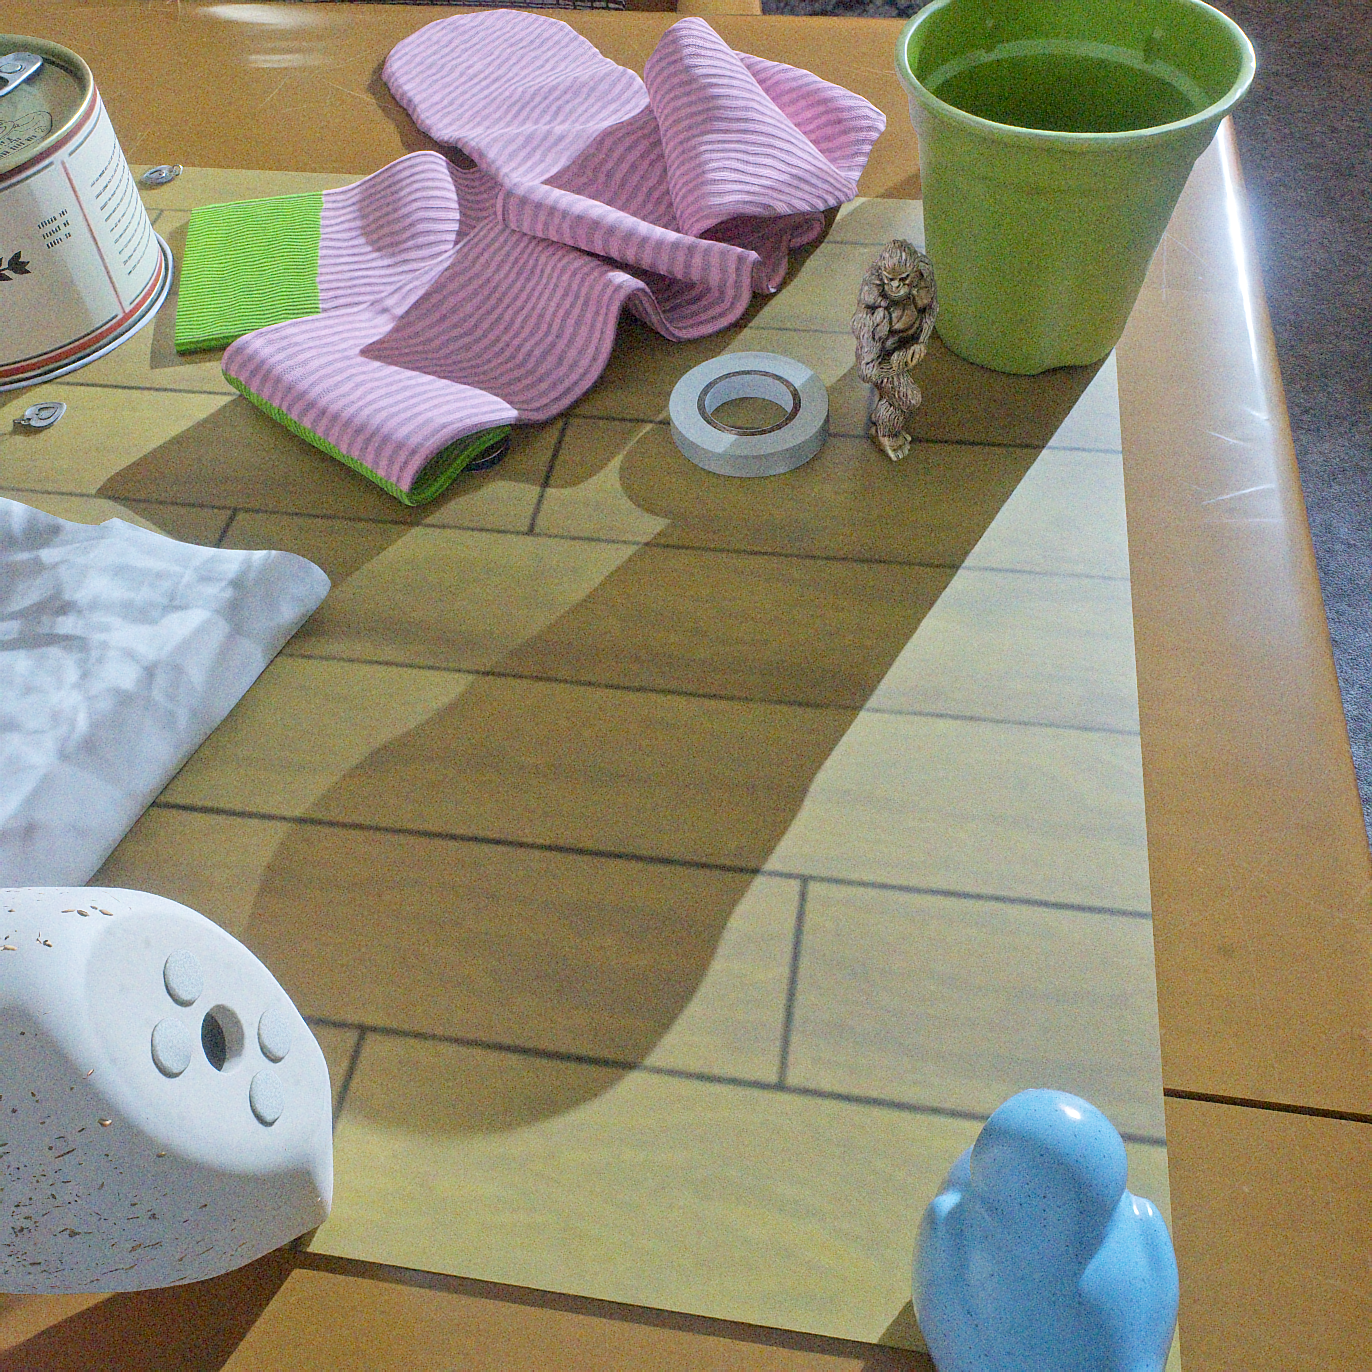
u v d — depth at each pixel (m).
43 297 0.412
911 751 0.319
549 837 0.308
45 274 0.409
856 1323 0.239
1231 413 0.393
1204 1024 0.273
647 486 0.383
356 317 0.427
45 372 0.428
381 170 0.482
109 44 0.582
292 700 0.338
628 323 0.433
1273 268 1.692
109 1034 0.179
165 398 0.419
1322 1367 0.232
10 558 0.373
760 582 0.357
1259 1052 0.269
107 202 0.420
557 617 0.352
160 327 0.443
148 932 0.192
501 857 0.305
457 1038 0.278
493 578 0.362
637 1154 0.261
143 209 0.449
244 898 0.302
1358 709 1.247
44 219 0.400
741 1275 0.245
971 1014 0.276
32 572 0.366
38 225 0.399
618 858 0.304
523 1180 0.258
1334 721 0.322
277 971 0.289
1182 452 0.383
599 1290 0.245
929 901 0.293
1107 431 0.388
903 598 0.350
